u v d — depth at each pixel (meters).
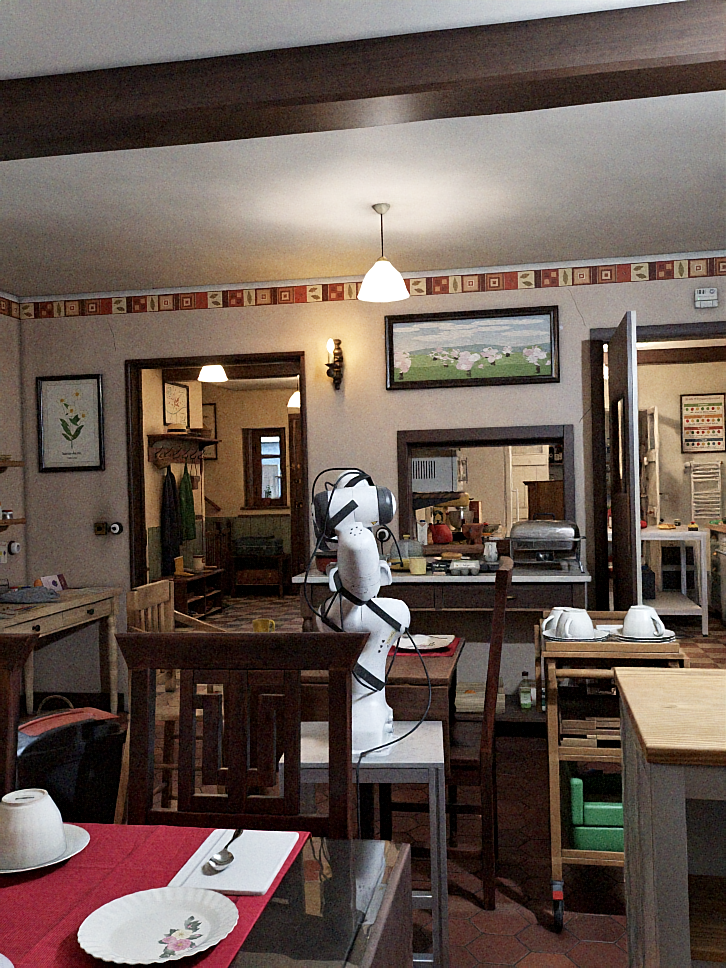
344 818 1.626
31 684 5.474
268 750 1.674
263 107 2.507
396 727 2.609
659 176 3.614
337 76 2.454
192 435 9.266
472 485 8.428
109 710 5.473
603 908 2.839
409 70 2.416
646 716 1.648
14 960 1.126
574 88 2.429
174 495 9.049
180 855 1.425
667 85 2.427
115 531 5.428
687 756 1.456
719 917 1.573
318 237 4.365
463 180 3.593
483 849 2.834
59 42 2.426
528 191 3.752
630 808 1.947
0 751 1.733
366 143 3.178
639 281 4.904
